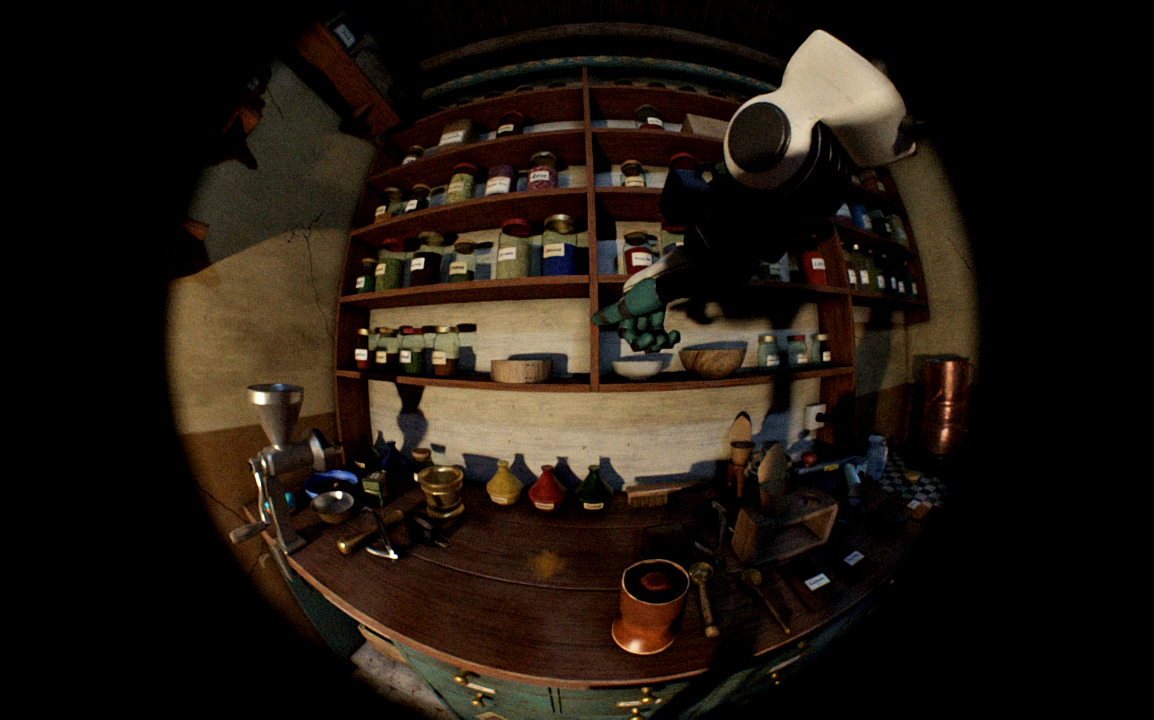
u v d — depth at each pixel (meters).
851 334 0.525
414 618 0.195
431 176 0.781
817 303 0.689
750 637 0.145
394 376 0.623
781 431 0.671
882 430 0.607
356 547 0.304
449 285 0.629
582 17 0.554
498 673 0.139
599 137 0.662
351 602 0.170
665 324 0.738
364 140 0.646
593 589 0.320
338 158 0.554
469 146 0.671
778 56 0.508
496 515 0.560
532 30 0.588
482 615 0.240
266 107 0.197
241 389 0.297
